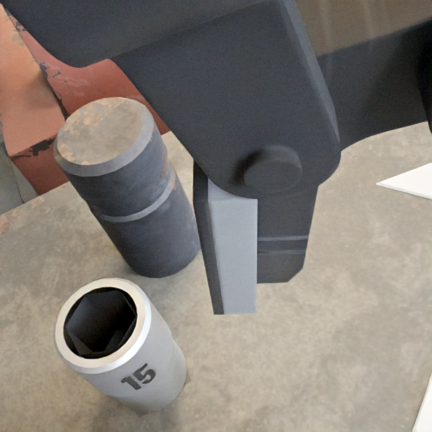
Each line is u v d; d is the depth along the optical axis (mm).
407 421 134
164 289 170
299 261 76
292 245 72
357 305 154
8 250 193
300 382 145
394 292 154
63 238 191
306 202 63
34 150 326
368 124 51
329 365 146
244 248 64
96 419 151
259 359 151
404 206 169
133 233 150
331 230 169
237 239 62
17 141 327
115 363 118
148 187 139
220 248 64
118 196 136
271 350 152
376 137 186
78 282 179
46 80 356
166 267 167
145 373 127
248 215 57
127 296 140
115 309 136
